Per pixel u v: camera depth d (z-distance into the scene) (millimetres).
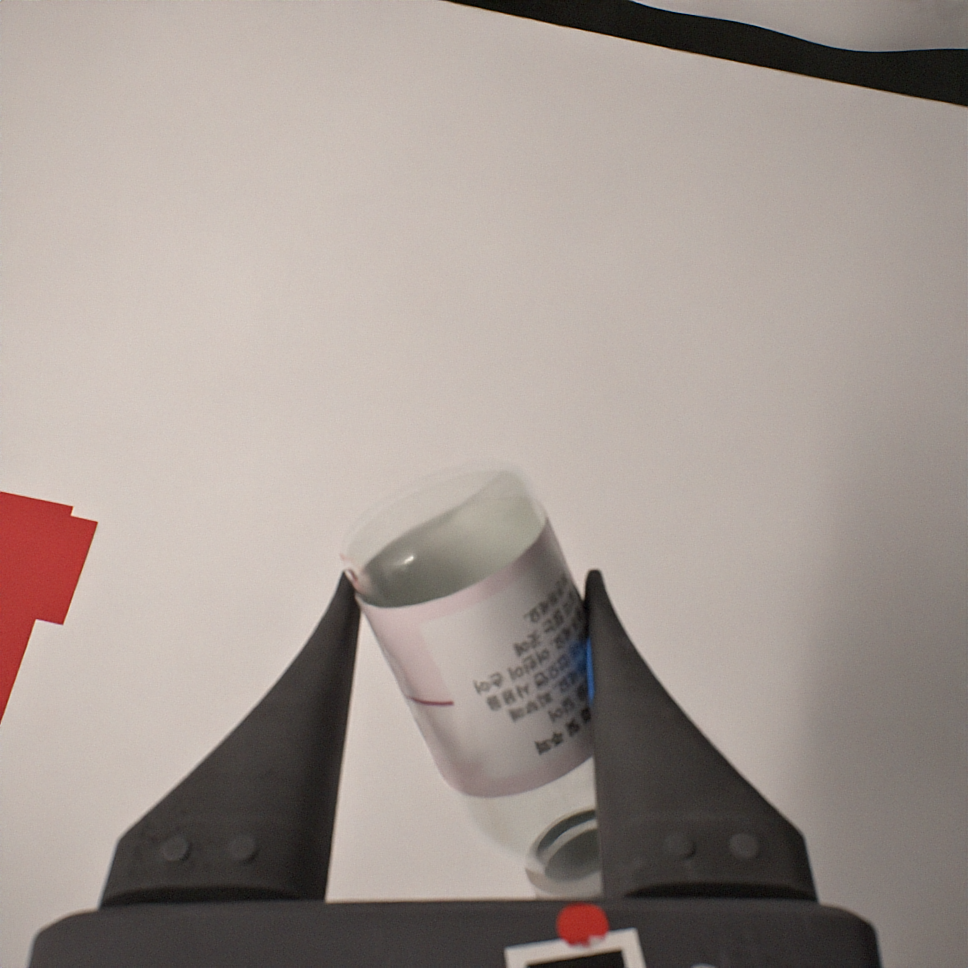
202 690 428
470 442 451
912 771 426
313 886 210
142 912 192
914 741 428
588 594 264
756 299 467
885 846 420
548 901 195
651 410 455
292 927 190
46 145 476
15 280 463
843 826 421
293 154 477
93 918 191
